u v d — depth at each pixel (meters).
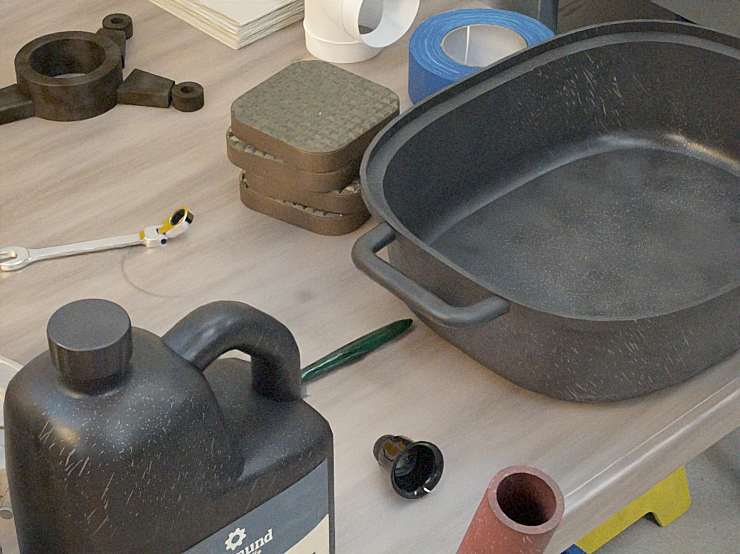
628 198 1.592
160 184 1.619
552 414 1.379
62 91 1.678
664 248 1.535
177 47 1.805
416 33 1.727
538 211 1.577
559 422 1.372
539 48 1.587
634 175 1.620
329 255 1.536
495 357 1.380
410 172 1.504
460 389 1.402
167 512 1.026
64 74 1.765
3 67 1.775
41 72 1.746
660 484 2.453
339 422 1.373
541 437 1.359
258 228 1.567
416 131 1.499
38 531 1.052
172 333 1.054
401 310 1.478
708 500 2.527
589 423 1.372
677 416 1.378
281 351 1.097
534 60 1.585
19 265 1.519
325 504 1.136
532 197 1.594
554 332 1.322
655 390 1.378
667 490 2.467
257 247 1.545
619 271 1.510
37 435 0.999
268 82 1.588
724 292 1.312
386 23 1.775
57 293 1.496
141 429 0.995
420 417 1.377
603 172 1.624
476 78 1.549
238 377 1.140
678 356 1.357
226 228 1.567
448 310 1.299
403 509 1.301
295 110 1.552
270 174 1.546
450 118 1.527
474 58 1.762
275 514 1.097
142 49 1.802
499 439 1.358
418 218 1.533
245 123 1.538
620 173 1.623
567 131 1.632
